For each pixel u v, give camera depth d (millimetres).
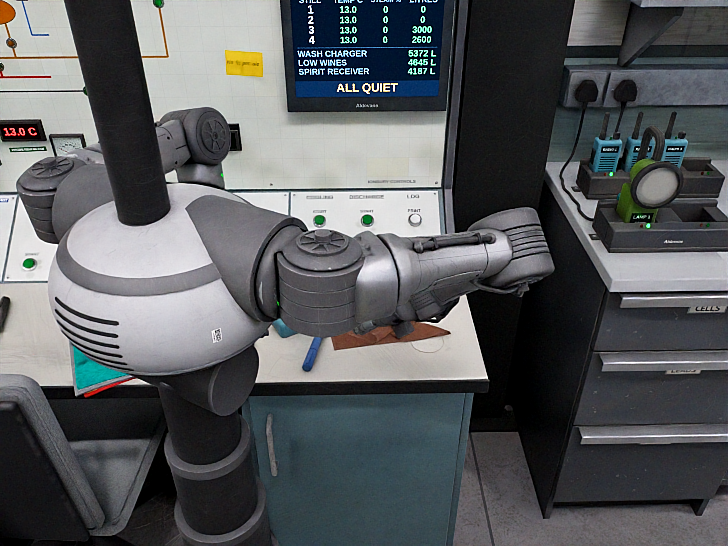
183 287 595
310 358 1170
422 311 916
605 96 1554
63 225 699
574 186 1582
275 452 1298
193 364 630
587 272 1412
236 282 605
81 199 687
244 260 599
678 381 1448
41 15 1249
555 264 1634
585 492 1673
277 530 1450
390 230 1447
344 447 1293
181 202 652
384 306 612
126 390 1143
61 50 1287
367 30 1256
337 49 1276
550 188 1636
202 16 1256
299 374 1159
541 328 1763
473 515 1778
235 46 1290
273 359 1193
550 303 1680
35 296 1358
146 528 1746
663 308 1326
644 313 1332
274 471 1272
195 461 817
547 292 1704
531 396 1870
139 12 1249
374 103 1341
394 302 614
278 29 1273
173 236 615
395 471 1340
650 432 1514
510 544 1705
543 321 1743
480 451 1964
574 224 1463
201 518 871
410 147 1423
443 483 1366
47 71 1311
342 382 1145
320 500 1390
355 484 1361
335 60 1288
